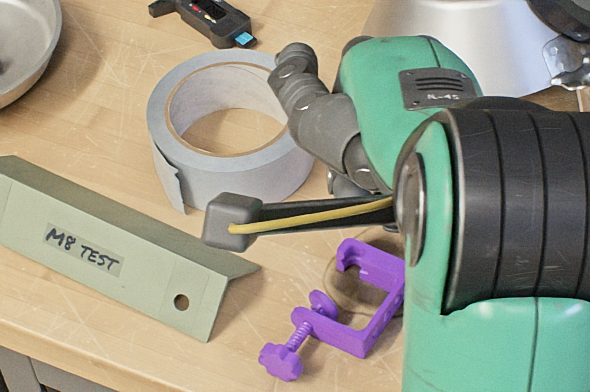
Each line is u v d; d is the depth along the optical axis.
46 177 0.954
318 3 1.067
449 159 0.474
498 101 0.524
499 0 0.931
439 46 0.680
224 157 0.917
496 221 0.465
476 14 0.933
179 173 0.927
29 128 1.000
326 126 0.656
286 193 0.948
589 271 0.473
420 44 0.677
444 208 0.470
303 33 1.048
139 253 0.892
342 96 0.663
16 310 0.903
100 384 0.935
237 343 0.881
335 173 0.737
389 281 0.891
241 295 0.904
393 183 0.548
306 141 0.677
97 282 0.907
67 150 0.986
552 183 0.468
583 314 0.478
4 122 1.005
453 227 0.475
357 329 0.884
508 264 0.470
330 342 0.872
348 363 0.869
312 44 1.040
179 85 0.958
